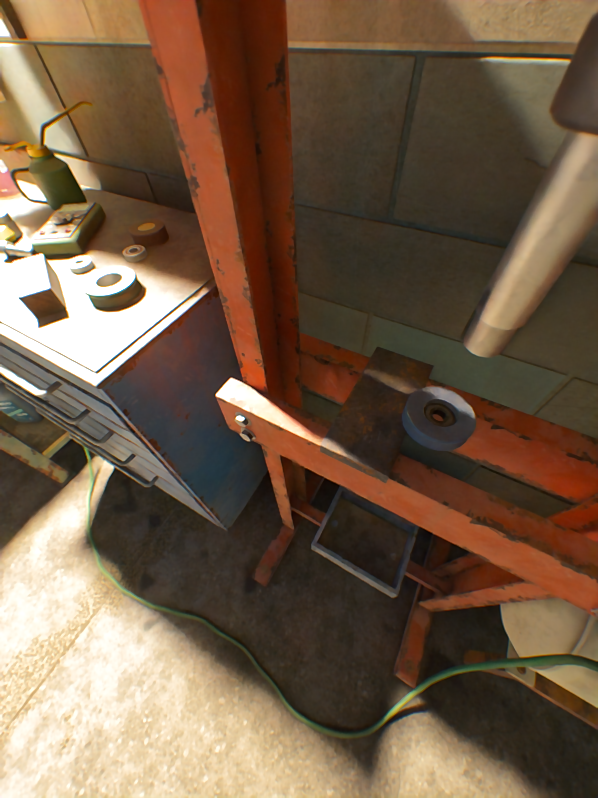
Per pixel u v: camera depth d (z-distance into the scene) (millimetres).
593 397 586
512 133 391
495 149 409
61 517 1229
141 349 446
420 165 461
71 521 1218
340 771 811
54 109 732
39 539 1181
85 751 846
